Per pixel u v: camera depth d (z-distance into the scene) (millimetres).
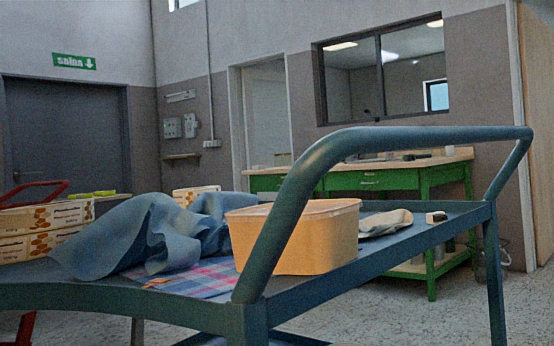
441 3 3401
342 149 328
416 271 2715
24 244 790
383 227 708
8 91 4627
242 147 4847
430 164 2684
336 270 448
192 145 5132
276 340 1151
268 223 331
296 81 4232
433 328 2281
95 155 5054
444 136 464
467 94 3299
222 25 4805
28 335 2275
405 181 2730
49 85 4818
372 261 500
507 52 3130
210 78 4931
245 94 4882
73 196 3370
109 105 5202
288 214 326
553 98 3992
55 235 804
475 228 3284
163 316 410
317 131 4103
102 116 5137
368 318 2480
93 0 5060
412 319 2418
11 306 537
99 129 5103
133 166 5228
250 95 4941
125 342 2461
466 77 3301
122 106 5285
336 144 326
